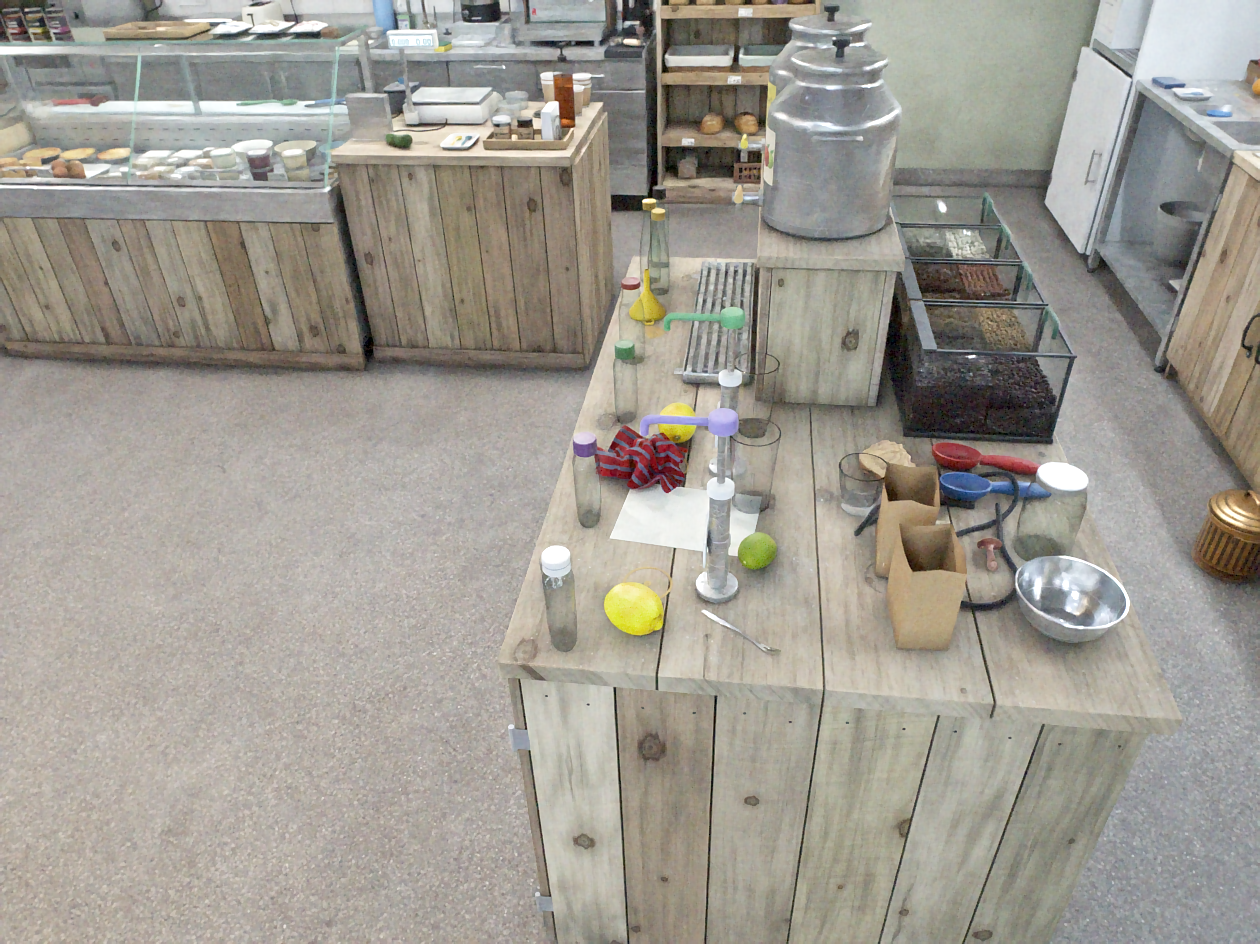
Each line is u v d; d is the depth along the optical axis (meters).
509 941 1.893
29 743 2.348
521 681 1.350
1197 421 3.406
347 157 3.450
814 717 1.308
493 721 2.362
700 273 2.376
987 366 1.688
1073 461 3.221
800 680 1.279
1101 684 1.257
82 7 5.116
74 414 3.697
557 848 1.597
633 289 1.935
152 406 3.730
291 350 3.930
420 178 3.483
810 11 4.816
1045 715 1.235
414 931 1.917
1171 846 2.020
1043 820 1.373
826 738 1.331
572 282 3.649
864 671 1.289
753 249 4.894
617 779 1.457
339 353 3.902
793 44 1.965
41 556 2.965
